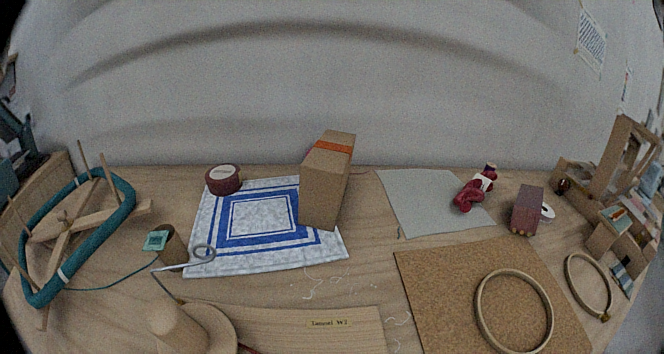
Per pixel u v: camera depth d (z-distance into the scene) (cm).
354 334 20.2
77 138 36.9
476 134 53.9
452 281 27.6
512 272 27.3
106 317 14.2
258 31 36.1
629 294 14.7
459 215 40.9
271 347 17.9
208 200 38.4
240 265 27.7
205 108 43.0
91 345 9.4
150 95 38.2
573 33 35.2
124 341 13.1
